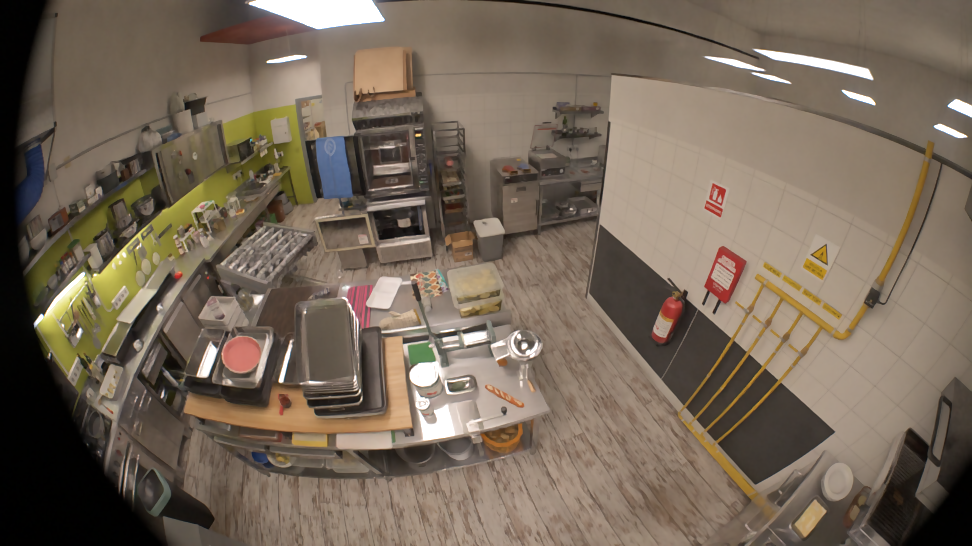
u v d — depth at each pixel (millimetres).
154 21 1050
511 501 1206
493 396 1335
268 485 743
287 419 814
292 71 4113
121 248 734
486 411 1243
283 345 1191
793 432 854
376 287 2024
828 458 534
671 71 5233
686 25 4990
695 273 1747
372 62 2803
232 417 651
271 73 3929
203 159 2219
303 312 1158
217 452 702
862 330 667
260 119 4105
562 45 4289
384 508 985
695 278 1747
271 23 2708
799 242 1062
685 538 773
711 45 5411
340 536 647
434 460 1333
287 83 4144
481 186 4636
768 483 844
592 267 3040
